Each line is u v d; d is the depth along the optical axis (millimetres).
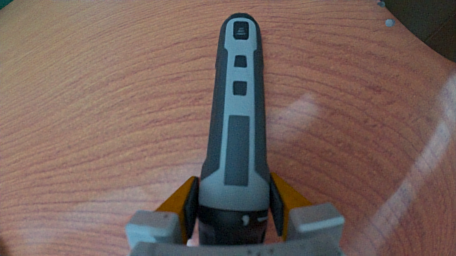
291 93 140
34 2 280
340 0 210
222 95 102
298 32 177
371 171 101
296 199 65
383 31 177
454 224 58
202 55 166
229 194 73
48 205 95
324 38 172
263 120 97
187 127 129
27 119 135
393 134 113
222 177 77
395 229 75
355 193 95
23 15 257
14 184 99
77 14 225
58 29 210
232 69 109
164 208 65
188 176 110
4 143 120
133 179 110
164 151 120
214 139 90
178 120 132
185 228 67
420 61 150
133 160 117
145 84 152
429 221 69
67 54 180
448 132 103
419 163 96
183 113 135
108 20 207
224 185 75
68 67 169
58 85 156
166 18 200
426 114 117
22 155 115
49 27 216
